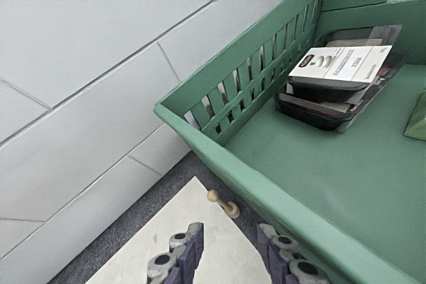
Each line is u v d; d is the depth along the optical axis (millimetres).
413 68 234
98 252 255
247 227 196
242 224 201
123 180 247
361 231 148
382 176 168
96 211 243
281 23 218
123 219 278
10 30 111
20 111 135
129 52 164
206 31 208
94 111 171
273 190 60
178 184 280
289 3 208
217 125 339
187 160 309
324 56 216
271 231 98
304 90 210
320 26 289
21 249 197
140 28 160
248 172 68
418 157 167
